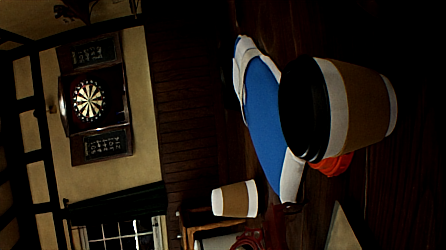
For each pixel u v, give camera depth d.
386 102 0.162
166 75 3.749
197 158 3.934
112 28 3.673
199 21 3.553
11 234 4.012
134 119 3.909
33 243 4.287
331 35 0.255
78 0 2.329
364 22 0.188
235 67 0.552
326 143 0.174
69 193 4.204
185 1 3.190
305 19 0.306
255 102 0.462
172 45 3.659
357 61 0.216
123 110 3.884
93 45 3.573
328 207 0.320
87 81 3.811
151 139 3.941
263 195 0.592
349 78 0.165
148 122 3.899
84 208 4.097
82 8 2.470
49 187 4.200
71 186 4.180
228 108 3.498
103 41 3.546
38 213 4.302
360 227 0.246
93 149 3.890
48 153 4.099
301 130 0.195
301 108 0.189
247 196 0.598
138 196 4.100
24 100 3.980
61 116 3.867
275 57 0.431
